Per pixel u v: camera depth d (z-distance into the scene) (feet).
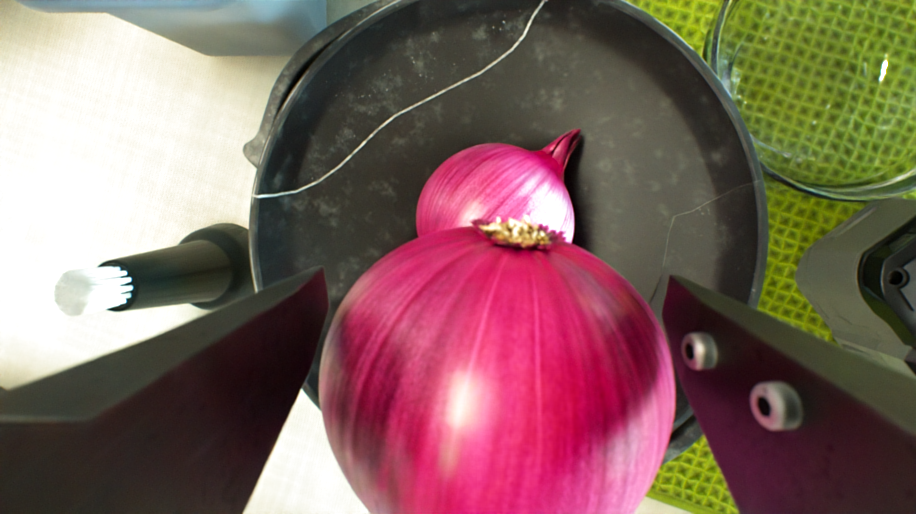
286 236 0.863
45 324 1.135
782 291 0.967
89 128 1.094
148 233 1.096
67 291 0.697
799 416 0.205
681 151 0.808
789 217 0.958
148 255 0.816
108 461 0.174
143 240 1.099
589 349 0.275
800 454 0.207
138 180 1.091
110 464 0.175
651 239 0.855
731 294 0.767
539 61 0.837
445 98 0.878
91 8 0.648
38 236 1.122
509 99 0.875
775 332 0.234
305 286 0.306
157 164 1.084
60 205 1.112
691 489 1.008
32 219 1.121
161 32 0.867
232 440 0.243
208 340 0.225
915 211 0.807
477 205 0.694
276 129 0.786
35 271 1.129
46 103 1.100
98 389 0.184
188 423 0.212
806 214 0.955
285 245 0.862
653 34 0.734
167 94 1.072
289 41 0.911
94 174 1.100
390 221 0.930
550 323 0.277
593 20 0.770
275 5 0.767
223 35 0.901
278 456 1.101
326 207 0.890
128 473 0.183
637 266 0.867
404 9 0.769
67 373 0.196
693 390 0.287
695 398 0.285
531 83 0.857
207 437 0.225
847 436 0.183
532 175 0.723
